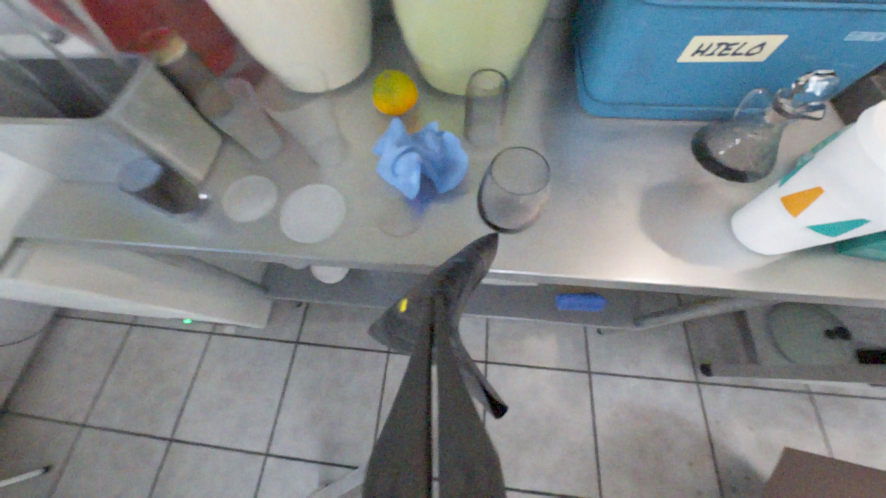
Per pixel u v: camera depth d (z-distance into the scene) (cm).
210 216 45.1
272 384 112.2
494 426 102.7
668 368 106.9
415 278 100.0
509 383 107.9
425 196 44.4
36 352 122.2
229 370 115.2
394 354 114.3
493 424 102.9
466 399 10.5
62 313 128.9
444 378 11.4
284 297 99.8
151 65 37.6
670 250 38.8
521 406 104.7
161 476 101.7
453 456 8.7
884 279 35.7
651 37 35.9
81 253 58.3
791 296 36.7
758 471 93.1
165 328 123.5
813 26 32.8
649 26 34.9
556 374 108.3
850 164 25.9
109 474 102.7
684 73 39.8
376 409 106.9
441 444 9.1
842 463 69.8
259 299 112.3
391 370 112.0
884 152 23.4
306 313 122.9
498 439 101.0
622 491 93.2
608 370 107.8
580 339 112.8
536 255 39.6
